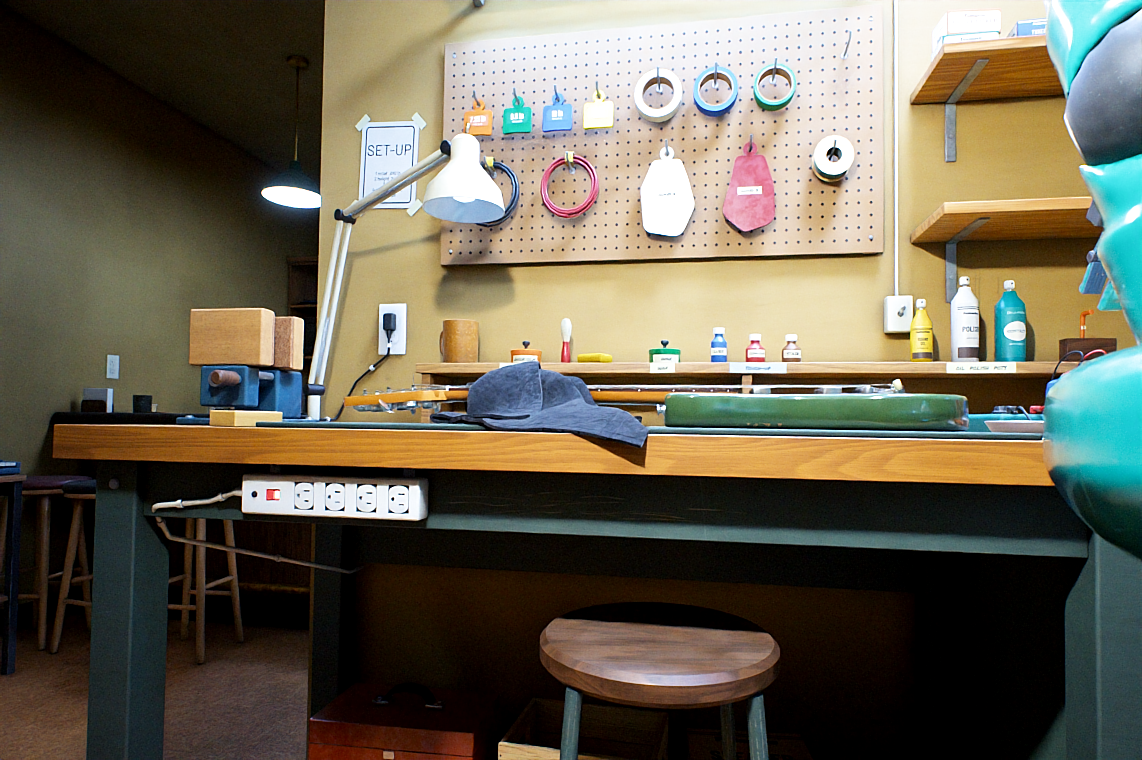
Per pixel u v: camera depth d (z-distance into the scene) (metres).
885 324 1.391
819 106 1.426
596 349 1.516
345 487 0.880
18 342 3.010
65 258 3.230
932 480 0.734
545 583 1.519
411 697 1.407
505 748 1.229
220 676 2.491
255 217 4.604
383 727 1.275
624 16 1.530
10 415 2.978
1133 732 0.727
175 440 0.903
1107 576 0.736
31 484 2.749
